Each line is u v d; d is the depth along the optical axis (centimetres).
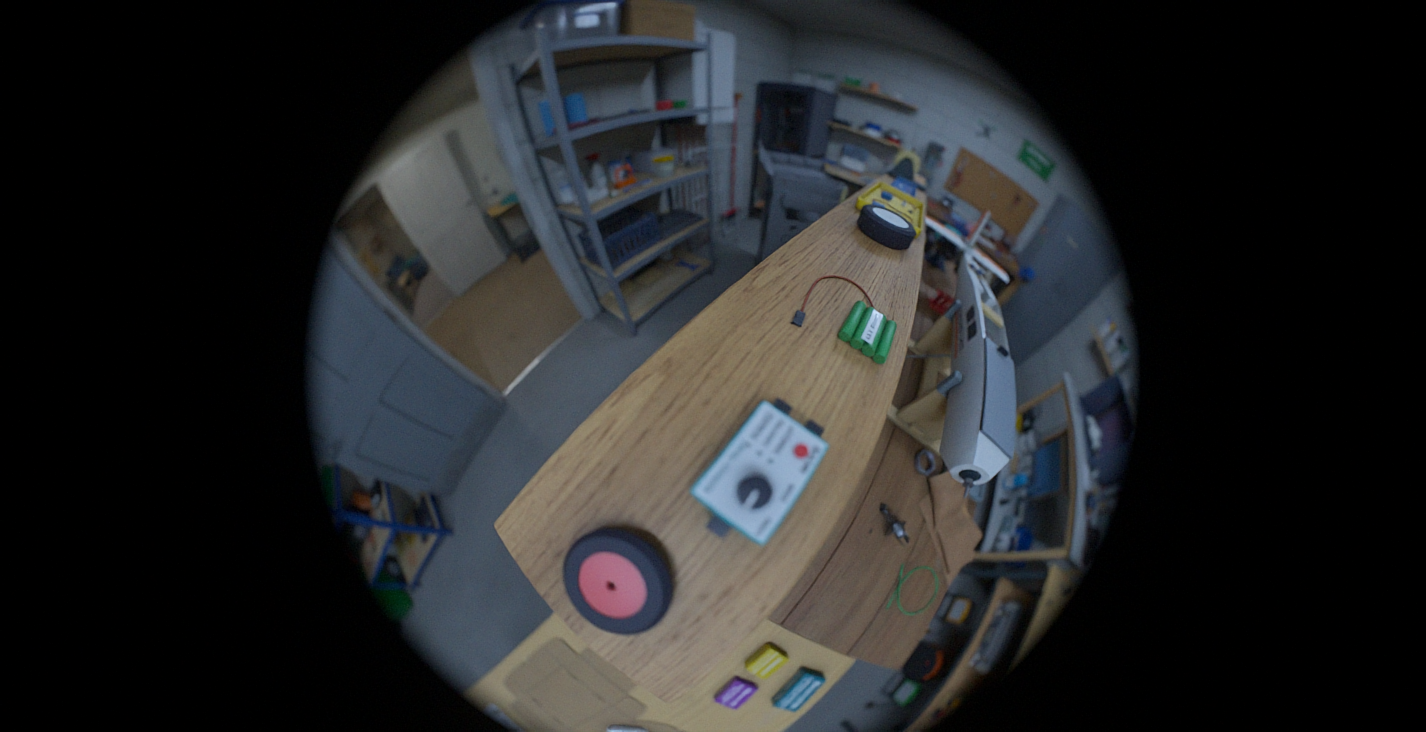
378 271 146.4
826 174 110.1
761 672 26.4
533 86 42.9
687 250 221.9
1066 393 56.5
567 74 48.8
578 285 148.0
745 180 216.6
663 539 10.7
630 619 7.4
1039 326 113.7
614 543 9.4
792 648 31.1
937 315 62.2
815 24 65.5
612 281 123.6
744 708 21.5
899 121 118.0
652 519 11.3
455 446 99.7
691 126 122.9
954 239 49.9
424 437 76.5
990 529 75.4
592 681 22.9
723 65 78.6
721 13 52.0
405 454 63.8
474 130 100.9
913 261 24.7
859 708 39.0
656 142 119.9
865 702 41.2
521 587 78.7
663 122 109.4
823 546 33.3
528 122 56.3
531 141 65.1
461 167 120.0
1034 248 90.2
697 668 6.8
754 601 9.1
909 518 34.2
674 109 77.2
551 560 9.4
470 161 124.6
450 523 87.4
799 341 17.2
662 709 20.6
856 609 26.4
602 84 65.5
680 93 89.5
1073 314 73.7
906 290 21.2
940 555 28.9
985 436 18.9
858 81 100.7
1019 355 147.1
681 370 15.8
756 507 9.1
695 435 13.7
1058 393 85.5
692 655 7.3
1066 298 75.5
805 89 111.4
